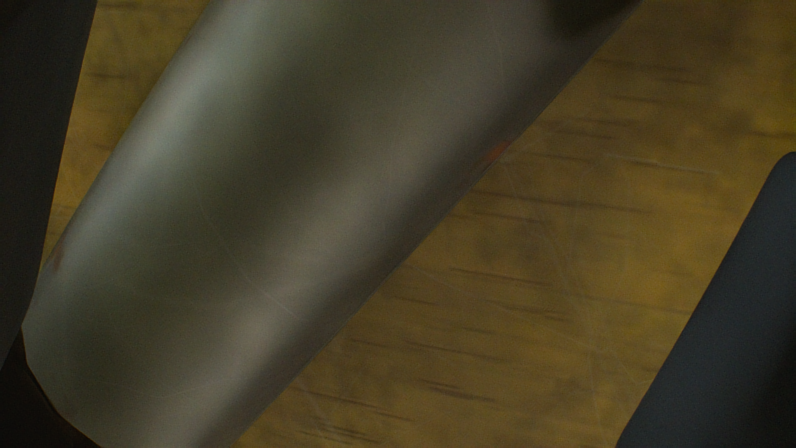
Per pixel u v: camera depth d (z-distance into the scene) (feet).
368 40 0.276
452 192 0.319
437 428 0.433
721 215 0.358
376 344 0.431
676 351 0.248
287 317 0.334
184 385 0.350
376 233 0.315
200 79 0.309
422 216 0.322
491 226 0.394
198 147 0.310
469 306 0.409
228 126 0.302
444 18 0.269
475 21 0.269
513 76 0.283
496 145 0.309
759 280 0.219
